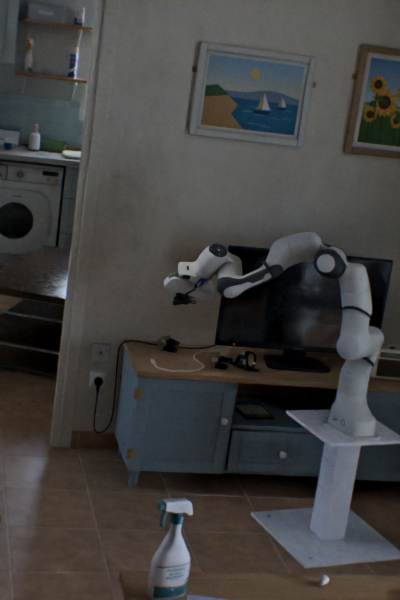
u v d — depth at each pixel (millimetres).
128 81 4427
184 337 4773
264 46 4504
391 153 4721
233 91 4517
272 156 4637
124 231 4590
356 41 4579
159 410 4380
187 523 4216
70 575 3703
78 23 7526
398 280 4913
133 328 4713
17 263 6165
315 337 4657
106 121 4441
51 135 7822
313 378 4516
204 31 4437
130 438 4403
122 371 4716
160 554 2727
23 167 7279
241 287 4097
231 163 4608
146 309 4703
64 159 7311
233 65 4488
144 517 4216
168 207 4602
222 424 4416
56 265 6247
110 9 4325
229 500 4478
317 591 2914
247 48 4470
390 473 4673
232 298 4532
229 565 3927
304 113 4593
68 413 4743
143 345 4650
